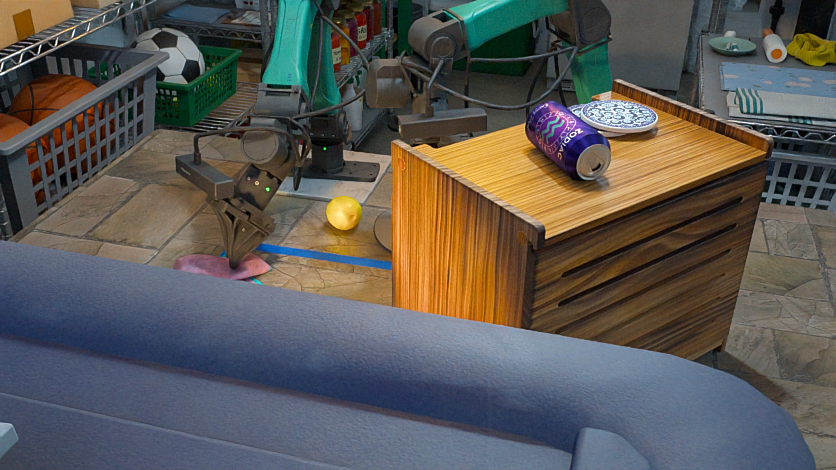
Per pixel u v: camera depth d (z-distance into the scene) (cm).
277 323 26.1
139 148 180.7
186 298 27.2
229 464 21.3
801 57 237.2
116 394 24.4
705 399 23.4
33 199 173.9
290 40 134.2
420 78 130.8
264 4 251.6
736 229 110.5
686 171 102.0
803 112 199.5
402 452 22.6
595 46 137.0
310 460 21.5
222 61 245.3
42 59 215.3
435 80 130.9
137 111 213.5
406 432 23.2
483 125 122.8
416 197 103.4
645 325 106.9
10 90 210.7
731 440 22.0
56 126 175.0
